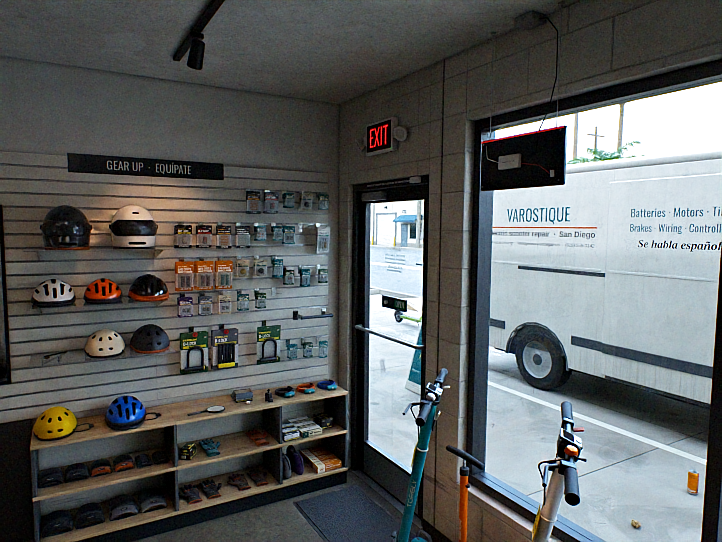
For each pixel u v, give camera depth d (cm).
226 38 250.6
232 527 317.0
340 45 259.0
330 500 347.7
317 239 370.1
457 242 275.2
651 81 188.9
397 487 346.4
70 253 301.5
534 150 221.0
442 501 294.4
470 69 261.8
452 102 274.5
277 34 244.9
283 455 359.1
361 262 377.1
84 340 308.8
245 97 347.9
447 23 230.1
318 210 379.5
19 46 264.2
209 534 309.6
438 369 293.1
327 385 370.5
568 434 139.7
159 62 288.3
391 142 317.7
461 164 270.2
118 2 211.2
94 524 297.9
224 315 350.4
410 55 273.2
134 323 322.1
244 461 368.0
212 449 329.2
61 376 305.2
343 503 344.1
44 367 299.5
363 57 277.0
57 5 214.5
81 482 290.3
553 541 230.8
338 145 385.7
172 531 312.3
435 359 295.1
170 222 329.2
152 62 288.4
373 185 352.7
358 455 391.6
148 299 295.7
